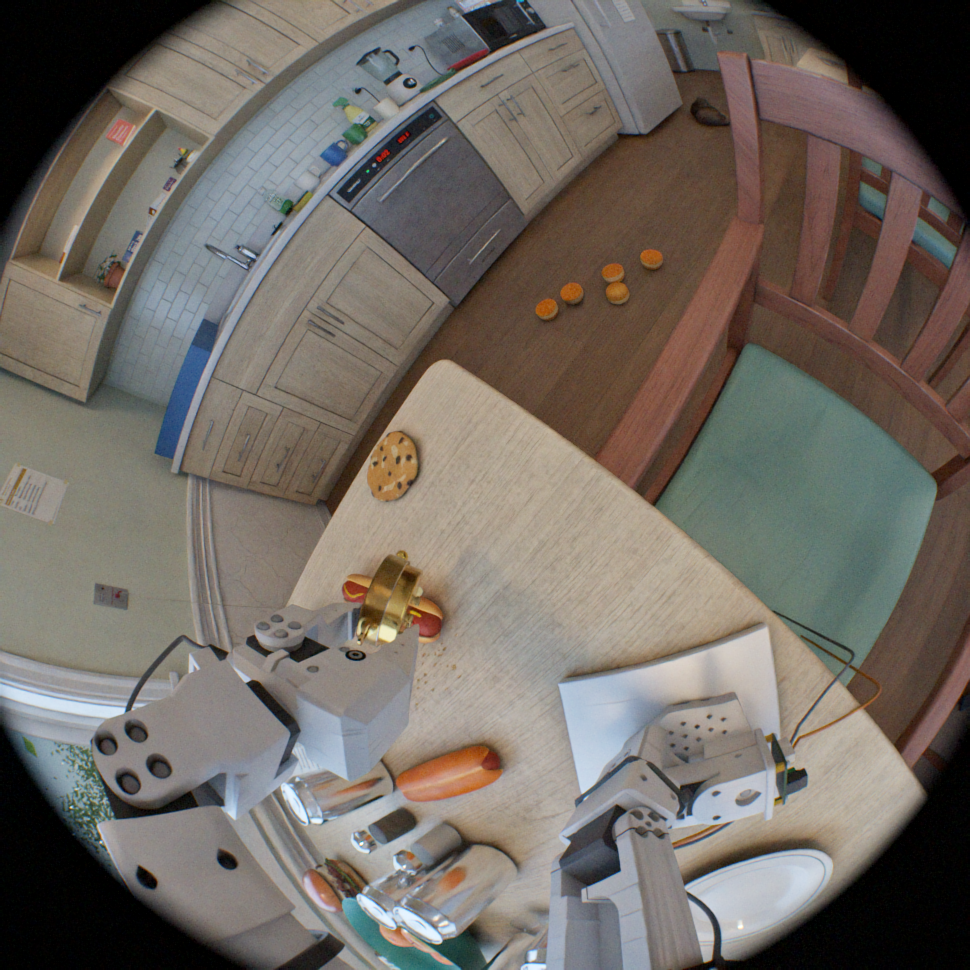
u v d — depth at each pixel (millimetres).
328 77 668
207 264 1010
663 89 900
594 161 1350
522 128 990
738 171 208
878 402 503
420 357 1610
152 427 1059
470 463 334
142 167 419
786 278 726
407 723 110
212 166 692
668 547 220
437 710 285
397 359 1480
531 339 1266
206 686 55
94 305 536
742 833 99
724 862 90
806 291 279
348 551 408
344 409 1462
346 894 203
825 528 314
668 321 972
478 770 218
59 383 527
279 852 285
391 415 1615
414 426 392
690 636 193
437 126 833
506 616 275
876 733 66
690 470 459
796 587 323
